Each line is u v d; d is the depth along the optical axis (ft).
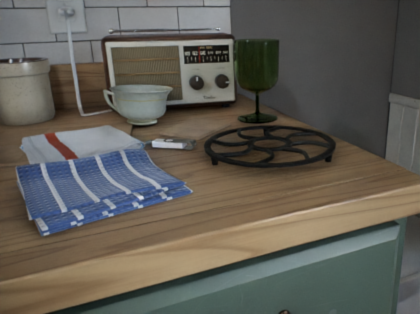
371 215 1.409
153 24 2.897
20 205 1.344
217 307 1.286
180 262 1.145
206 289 1.257
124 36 2.426
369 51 3.751
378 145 4.131
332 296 1.491
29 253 1.070
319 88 3.641
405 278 2.820
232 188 1.449
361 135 4.001
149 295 1.198
